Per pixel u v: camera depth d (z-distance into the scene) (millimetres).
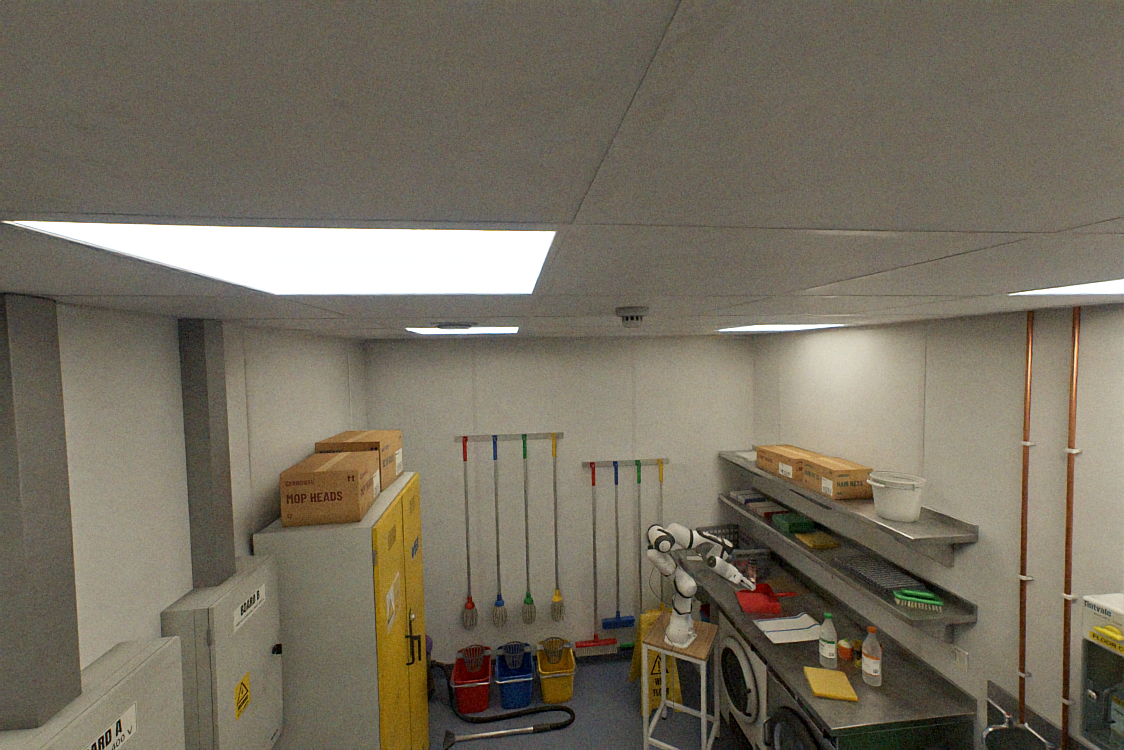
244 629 1562
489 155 333
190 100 257
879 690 2191
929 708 2084
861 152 339
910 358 2338
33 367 964
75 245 563
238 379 1804
